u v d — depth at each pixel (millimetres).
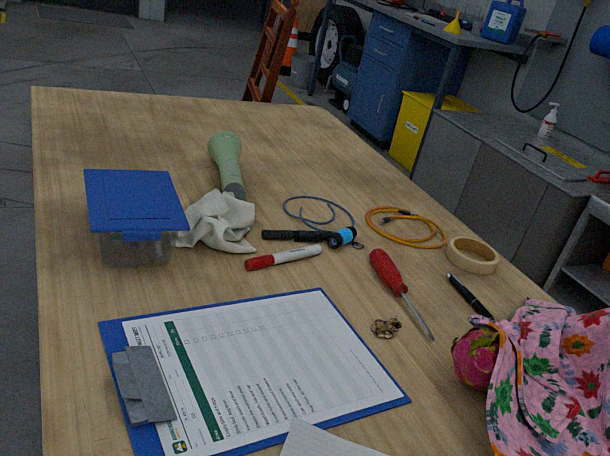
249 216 862
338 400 610
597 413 669
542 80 3187
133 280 725
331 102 4576
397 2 3899
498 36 3207
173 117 1286
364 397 622
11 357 1572
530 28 3267
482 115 3249
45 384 551
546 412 653
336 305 772
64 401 538
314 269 842
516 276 960
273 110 1495
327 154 1288
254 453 532
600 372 696
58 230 789
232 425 550
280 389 606
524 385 677
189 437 528
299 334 694
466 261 929
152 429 528
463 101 3692
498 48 3144
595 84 2887
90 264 736
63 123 1122
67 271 713
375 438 580
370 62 3848
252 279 784
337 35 4821
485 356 614
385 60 3684
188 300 713
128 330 637
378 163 1307
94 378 571
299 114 1513
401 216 1064
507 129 3082
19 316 1719
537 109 3227
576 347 730
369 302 796
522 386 639
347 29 4707
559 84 3085
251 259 795
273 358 647
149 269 754
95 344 612
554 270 2513
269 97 2148
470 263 927
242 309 714
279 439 549
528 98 3282
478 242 994
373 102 3835
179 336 646
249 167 1127
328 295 789
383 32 3691
